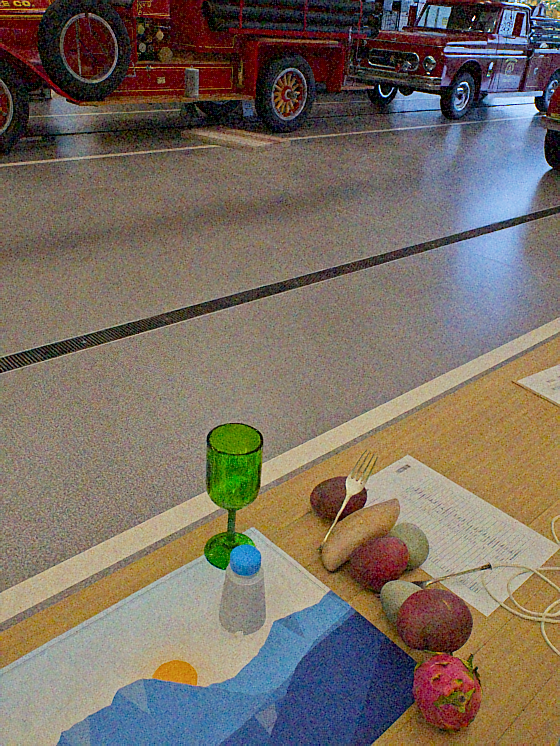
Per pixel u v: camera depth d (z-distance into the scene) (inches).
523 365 60.56
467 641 33.18
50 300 147.48
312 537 38.94
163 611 33.47
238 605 31.69
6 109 262.28
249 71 332.72
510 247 206.53
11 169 249.91
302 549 38.02
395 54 445.62
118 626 32.49
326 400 117.91
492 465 46.53
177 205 222.25
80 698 29.04
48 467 96.04
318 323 146.59
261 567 32.16
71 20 262.15
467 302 163.66
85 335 133.71
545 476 45.82
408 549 35.92
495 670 31.81
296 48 357.00
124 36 278.60
